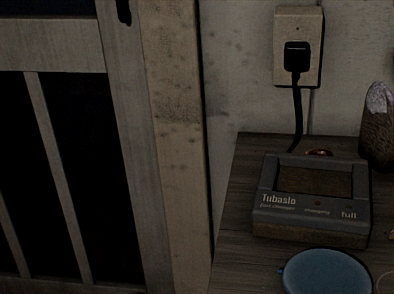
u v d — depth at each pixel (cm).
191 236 103.9
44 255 136.3
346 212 64.1
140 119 103.5
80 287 138.9
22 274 140.1
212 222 104.5
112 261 133.0
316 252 62.9
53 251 134.7
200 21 79.9
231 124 89.8
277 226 65.9
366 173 70.3
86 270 134.5
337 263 61.5
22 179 214.9
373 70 79.6
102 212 123.2
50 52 98.0
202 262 107.8
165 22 78.2
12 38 97.7
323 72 81.2
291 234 65.9
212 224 104.8
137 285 136.6
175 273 111.3
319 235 64.9
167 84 84.4
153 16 77.9
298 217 64.2
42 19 94.4
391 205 72.0
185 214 100.7
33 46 97.9
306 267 61.2
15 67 101.4
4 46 99.0
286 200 66.6
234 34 80.1
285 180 73.2
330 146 84.6
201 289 112.9
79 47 96.3
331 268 61.0
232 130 90.5
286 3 75.9
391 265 63.0
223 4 77.6
